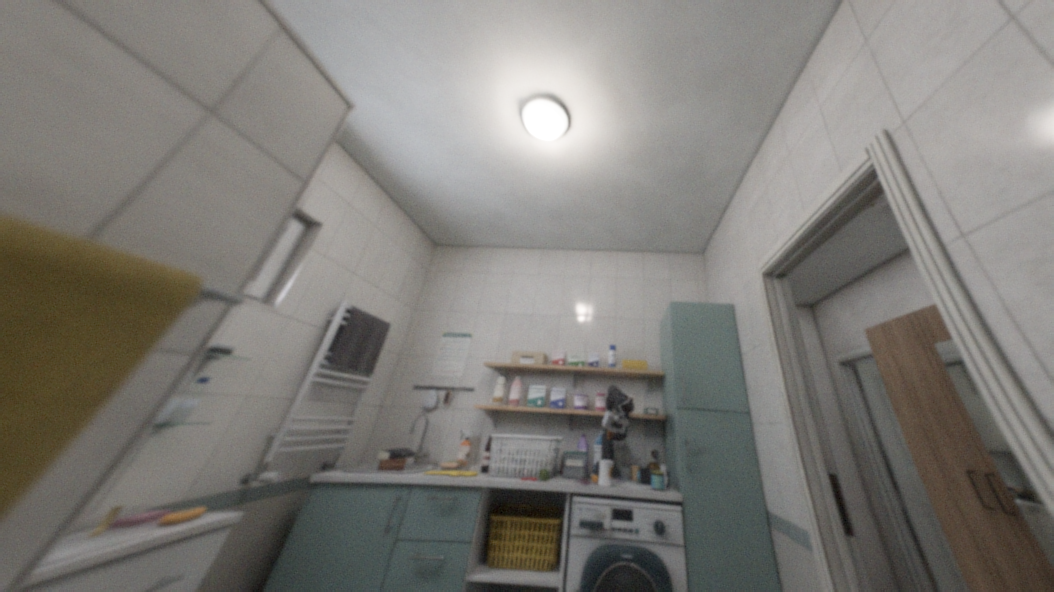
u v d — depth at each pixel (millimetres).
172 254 602
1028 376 740
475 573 1790
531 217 2789
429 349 2859
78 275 458
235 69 687
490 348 2839
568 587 1697
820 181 1407
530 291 3067
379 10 1484
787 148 1689
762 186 1946
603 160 2155
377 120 1998
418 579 1748
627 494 1834
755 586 1682
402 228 2821
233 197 679
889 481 3211
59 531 533
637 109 1808
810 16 1408
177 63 612
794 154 1619
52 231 451
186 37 625
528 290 3073
